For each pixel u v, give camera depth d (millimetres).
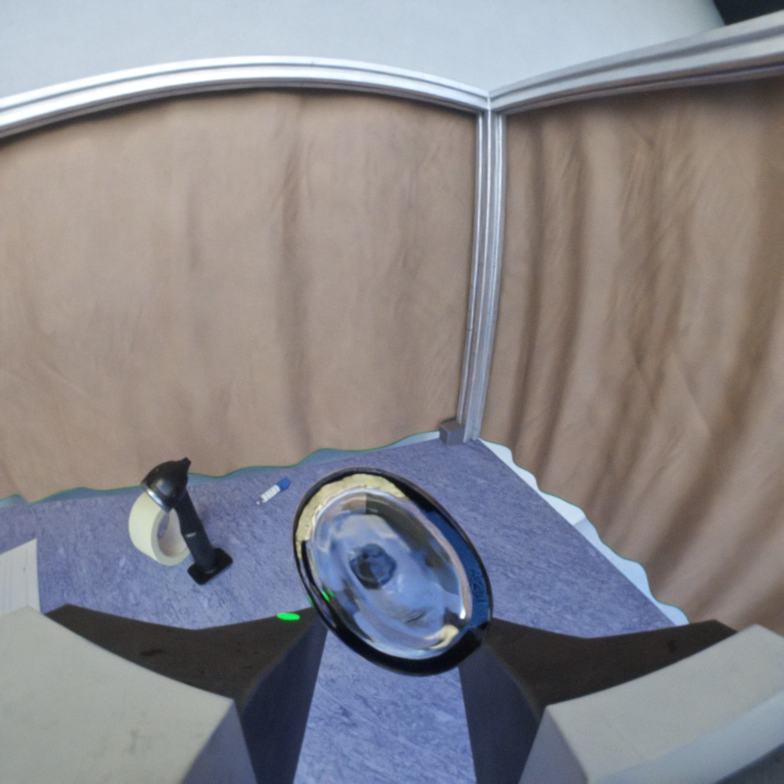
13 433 380
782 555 181
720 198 217
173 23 280
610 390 451
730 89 152
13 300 324
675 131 231
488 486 604
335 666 306
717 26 615
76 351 407
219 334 512
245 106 367
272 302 513
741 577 221
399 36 430
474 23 448
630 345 406
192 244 432
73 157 284
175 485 324
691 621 277
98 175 323
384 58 449
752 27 88
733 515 246
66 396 420
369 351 614
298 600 388
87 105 233
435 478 626
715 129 187
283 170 438
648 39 566
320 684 282
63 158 276
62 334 384
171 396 523
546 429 578
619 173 340
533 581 411
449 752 207
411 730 233
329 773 184
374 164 479
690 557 293
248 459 623
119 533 431
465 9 425
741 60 109
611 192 360
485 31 464
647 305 361
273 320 525
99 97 231
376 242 538
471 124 502
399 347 639
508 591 401
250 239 464
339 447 695
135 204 374
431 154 512
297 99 395
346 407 653
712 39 119
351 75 354
